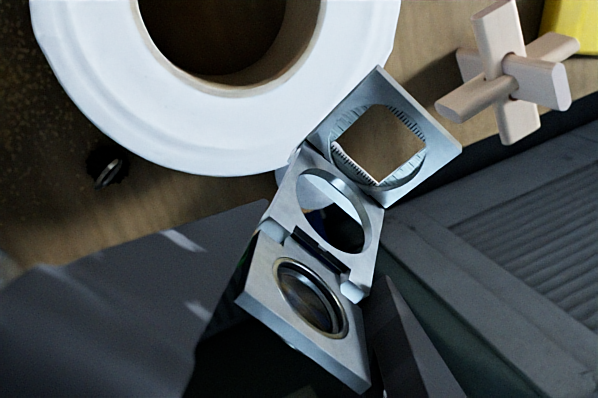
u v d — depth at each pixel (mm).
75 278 59
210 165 231
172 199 287
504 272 1087
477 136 343
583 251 1084
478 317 966
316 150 145
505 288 1045
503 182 1401
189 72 250
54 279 51
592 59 351
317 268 120
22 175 255
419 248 1201
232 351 1201
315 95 235
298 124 237
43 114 248
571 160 1407
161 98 212
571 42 275
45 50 191
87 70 198
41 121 249
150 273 70
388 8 231
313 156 141
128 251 71
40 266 51
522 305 993
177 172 282
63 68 196
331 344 99
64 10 188
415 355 99
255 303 91
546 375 819
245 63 271
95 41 196
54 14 187
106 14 194
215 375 1148
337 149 145
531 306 985
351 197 146
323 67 231
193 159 227
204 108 220
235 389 1095
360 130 311
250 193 302
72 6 188
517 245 1174
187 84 214
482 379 869
